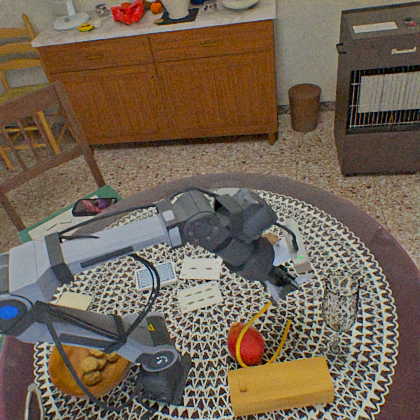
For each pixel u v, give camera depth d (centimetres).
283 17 245.4
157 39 220.7
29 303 53.5
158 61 229.4
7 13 264.9
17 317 54.0
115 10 227.5
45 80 294.1
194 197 59.2
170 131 259.7
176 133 260.0
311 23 245.7
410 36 172.1
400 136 203.8
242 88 234.1
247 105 240.9
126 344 67.7
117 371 83.2
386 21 184.0
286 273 75.8
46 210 250.4
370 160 215.3
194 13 220.5
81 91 248.6
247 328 77.6
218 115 247.8
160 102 246.6
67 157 169.3
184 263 102.8
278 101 282.3
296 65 263.9
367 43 176.2
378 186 220.1
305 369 73.4
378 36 174.0
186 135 260.1
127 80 239.8
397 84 190.5
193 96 241.4
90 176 269.5
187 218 56.8
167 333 73.6
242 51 219.7
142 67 233.0
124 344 66.4
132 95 246.0
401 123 205.4
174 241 57.2
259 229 61.4
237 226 60.0
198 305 93.0
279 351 81.5
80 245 55.7
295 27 248.4
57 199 256.8
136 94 245.2
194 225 56.8
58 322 60.8
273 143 261.0
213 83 234.3
